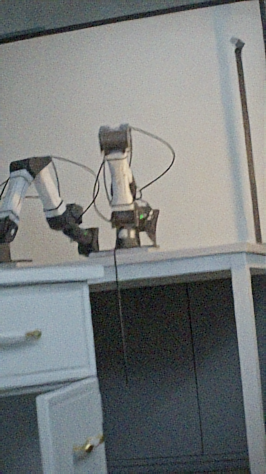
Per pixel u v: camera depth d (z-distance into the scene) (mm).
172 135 4170
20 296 2136
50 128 4320
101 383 4330
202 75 4144
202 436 4195
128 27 4241
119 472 4301
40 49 4347
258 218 3549
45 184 3677
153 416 4259
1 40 4384
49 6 4953
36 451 2390
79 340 2222
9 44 4389
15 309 2124
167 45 4190
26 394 2411
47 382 2157
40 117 4334
